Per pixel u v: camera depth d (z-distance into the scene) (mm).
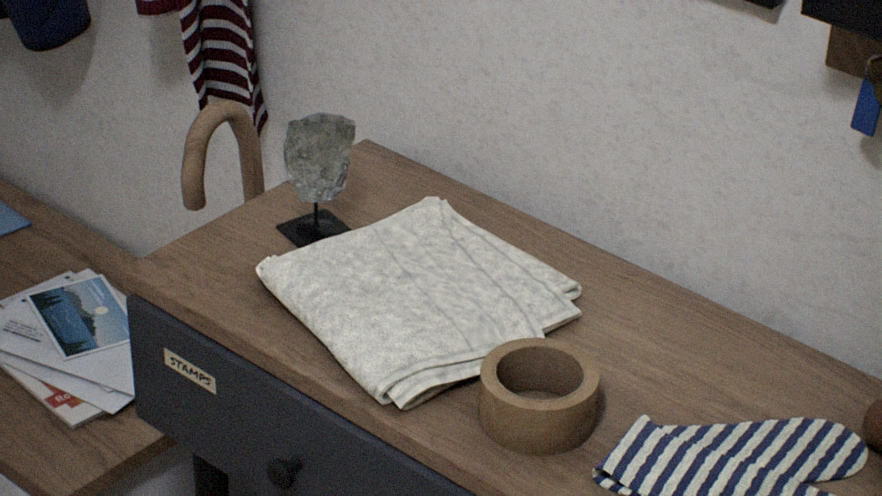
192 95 2113
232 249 1701
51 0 2068
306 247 1646
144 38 2131
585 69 1673
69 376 2064
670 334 1601
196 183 1752
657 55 1607
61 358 2085
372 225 1681
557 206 1774
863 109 1442
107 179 2316
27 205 2392
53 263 2276
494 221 1754
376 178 1818
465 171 1844
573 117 1709
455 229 1695
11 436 1985
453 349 1526
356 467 1528
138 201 2287
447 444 1464
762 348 1587
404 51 1831
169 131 2175
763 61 1530
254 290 1644
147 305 1660
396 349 1519
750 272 1639
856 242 1543
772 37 1513
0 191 2420
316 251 1639
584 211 1751
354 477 1536
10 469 1944
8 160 2468
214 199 2171
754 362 1569
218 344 1612
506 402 1436
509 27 1717
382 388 1493
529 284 1627
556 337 1593
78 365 2075
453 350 1525
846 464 1450
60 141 2355
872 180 1505
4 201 2399
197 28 1954
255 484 1651
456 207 1774
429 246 1670
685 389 1534
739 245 1634
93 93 2254
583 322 1614
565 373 1505
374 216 1757
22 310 2164
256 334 1586
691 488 1417
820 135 1522
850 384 1546
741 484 1423
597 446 1467
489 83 1767
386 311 1565
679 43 1584
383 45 1849
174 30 2083
